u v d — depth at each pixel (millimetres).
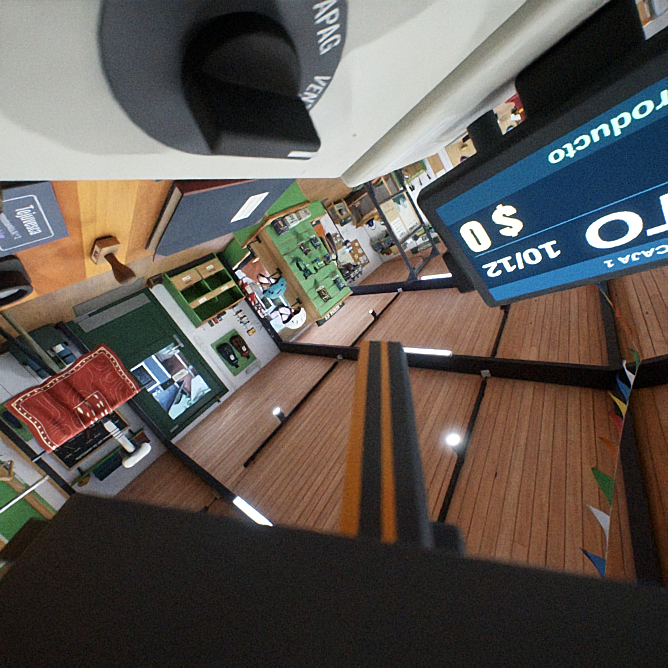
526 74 159
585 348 2933
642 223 161
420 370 3563
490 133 232
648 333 2655
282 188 617
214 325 4831
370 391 71
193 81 65
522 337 3424
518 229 190
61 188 278
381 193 7454
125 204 366
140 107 74
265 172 134
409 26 88
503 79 150
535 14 103
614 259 181
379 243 8113
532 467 2124
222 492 2695
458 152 5929
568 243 185
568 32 138
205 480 3073
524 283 219
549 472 2055
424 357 3475
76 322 3677
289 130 80
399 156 174
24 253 336
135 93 70
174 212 420
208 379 4575
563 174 158
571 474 1995
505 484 2089
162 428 4018
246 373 5010
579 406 2410
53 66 58
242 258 4877
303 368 4665
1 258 314
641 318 2856
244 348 4942
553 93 157
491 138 233
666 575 1436
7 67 55
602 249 180
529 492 1990
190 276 4371
